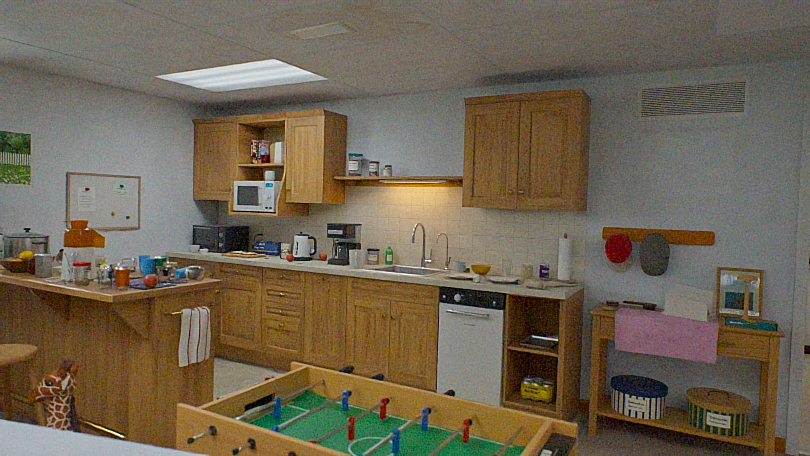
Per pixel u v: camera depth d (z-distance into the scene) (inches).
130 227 180.27
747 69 126.25
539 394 133.36
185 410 63.78
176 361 111.85
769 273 124.70
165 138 191.38
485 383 134.93
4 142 147.08
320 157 172.43
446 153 164.80
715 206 129.85
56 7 102.08
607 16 98.52
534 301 151.19
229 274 179.74
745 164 126.71
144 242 185.77
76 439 49.96
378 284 150.82
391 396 73.36
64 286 106.13
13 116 148.83
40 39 123.36
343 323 156.83
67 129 161.66
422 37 113.62
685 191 132.96
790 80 122.23
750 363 126.78
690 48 116.17
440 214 165.71
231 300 179.44
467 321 137.10
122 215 177.80
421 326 144.20
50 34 119.31
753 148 125.89
